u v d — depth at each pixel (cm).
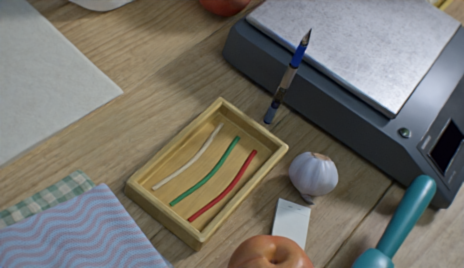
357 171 72.8
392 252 60.1
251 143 70.6
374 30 77.1
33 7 73.7
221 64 77.5
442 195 70.0
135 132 68.2
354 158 73.9
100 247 57.9
